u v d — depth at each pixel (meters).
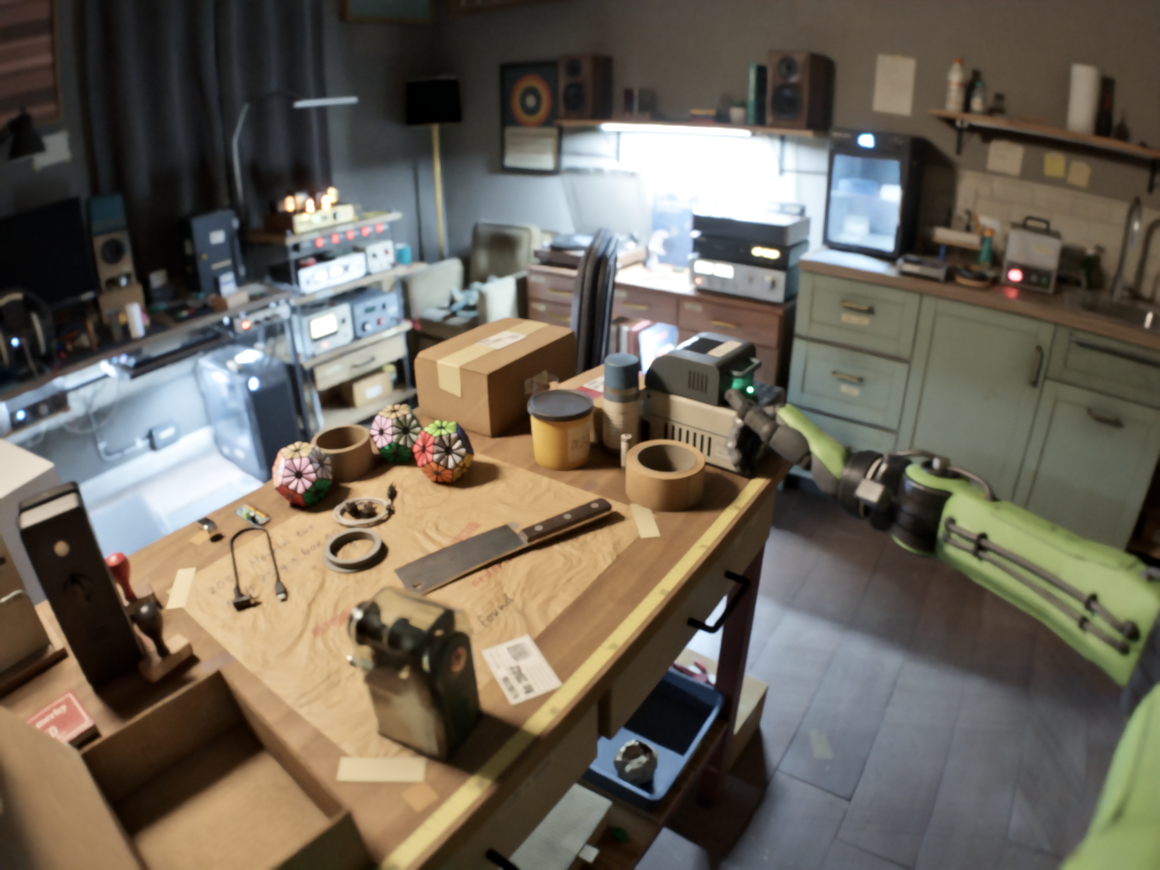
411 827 0.465
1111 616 0.378
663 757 1.173
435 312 3.186
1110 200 1.930
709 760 1.327
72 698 0.516
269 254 2.939
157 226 2.394
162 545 0.777
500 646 0.648
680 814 1.362
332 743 0.533
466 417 1.061
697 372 0.925
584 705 0.598
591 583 0.739
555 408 0.943
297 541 0.798
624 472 0.956
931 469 0.562
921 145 2.184
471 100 3.410
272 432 2.547
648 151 2.955
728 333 2.556
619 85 2.908
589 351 1.531
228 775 0.486
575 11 2.880
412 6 3.119
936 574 2.082
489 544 0.789
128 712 0.533
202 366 2.593
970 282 1.908
